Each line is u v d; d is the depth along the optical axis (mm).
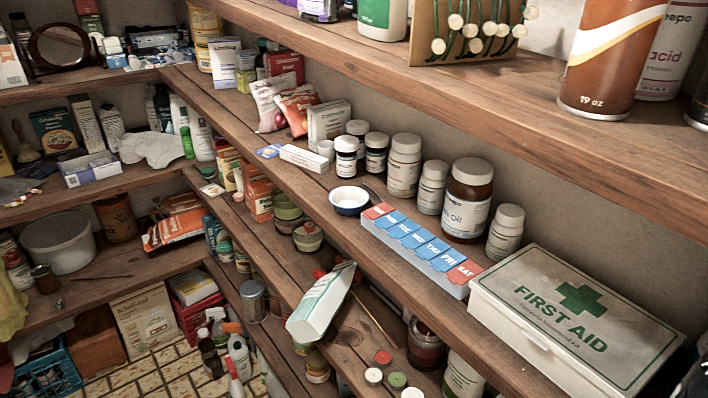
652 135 386
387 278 686
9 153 1664
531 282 588
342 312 1109
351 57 581
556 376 523
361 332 1059
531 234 711
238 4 839
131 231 2036
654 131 393
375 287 1183
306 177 915
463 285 625
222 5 870
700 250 517
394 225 779
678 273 545
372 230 758
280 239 1344
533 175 673
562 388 521
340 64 606
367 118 976
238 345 1918
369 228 764
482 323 602
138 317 2039
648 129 396
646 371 477
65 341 2002
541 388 523
